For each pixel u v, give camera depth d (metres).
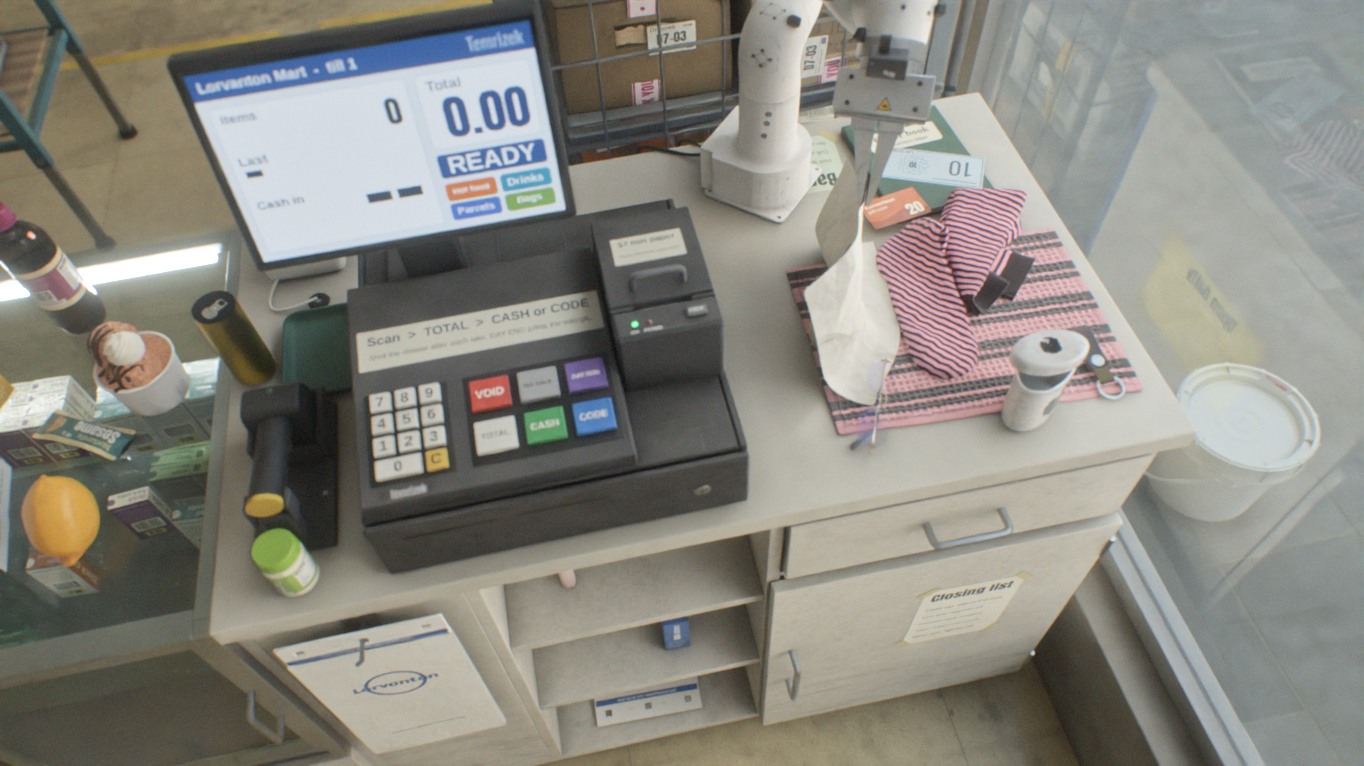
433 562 1.070
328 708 1.334
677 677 1.532
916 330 1.221
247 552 1.109
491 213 1.038
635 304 1.031
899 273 1.285
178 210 2.790
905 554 1.269
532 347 1.068
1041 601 1.494
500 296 1.099
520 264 1.123
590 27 1.476
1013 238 1.312
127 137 2.990
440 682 1.266
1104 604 1.628
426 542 1.032
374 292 1.110
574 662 1.550
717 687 1.774
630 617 1.327
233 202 0.982
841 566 1.261
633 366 1.040
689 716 1.747
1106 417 1.147
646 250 1.075
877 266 1.300
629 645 1.561
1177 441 1.137
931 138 1.434
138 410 1.220
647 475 1.017
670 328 1.007
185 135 2.991
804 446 1.147
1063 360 1.065
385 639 1.140
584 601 1.345
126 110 3.084
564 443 1.012
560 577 1.334
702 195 1.413
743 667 1.793
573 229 1.239
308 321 1.305
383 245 1.041
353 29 0.905
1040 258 1.295
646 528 1.095
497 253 1.205
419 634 1.147
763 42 1.185
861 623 1.422
